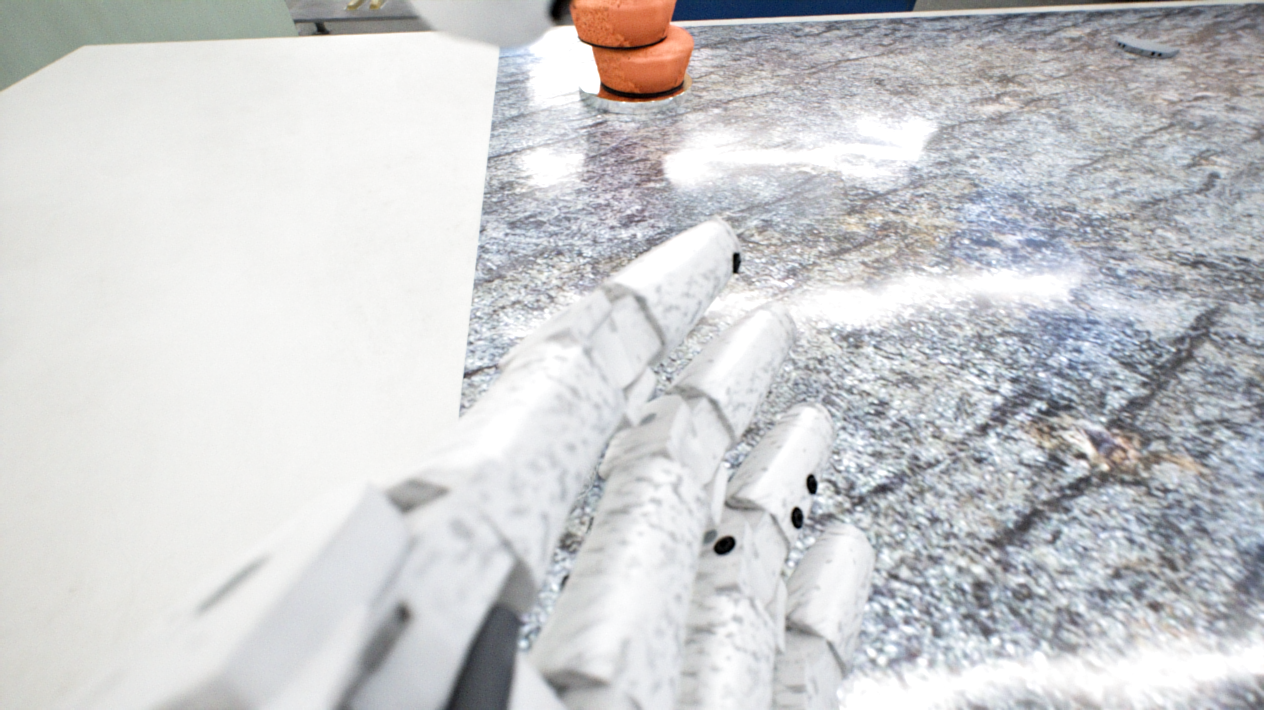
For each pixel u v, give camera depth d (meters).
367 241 0.299
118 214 0.319
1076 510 0.184
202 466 0.198
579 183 0.343
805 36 0.554
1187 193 0.332
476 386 0.224
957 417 0.212
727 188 0.338
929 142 0.383
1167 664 0.152
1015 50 0.522
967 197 0.330
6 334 0.247
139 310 0.259
